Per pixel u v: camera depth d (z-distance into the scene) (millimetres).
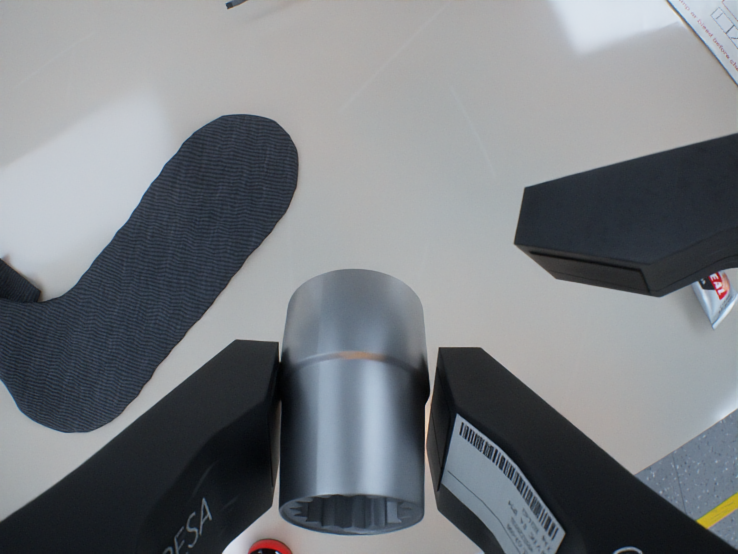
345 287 103
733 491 1162
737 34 334
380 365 92
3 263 299
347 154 317
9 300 282
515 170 321
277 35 318
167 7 315
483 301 318
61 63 310
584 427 318
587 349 320
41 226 306
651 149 327
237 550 305
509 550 75
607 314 321
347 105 318
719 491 1160
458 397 88
